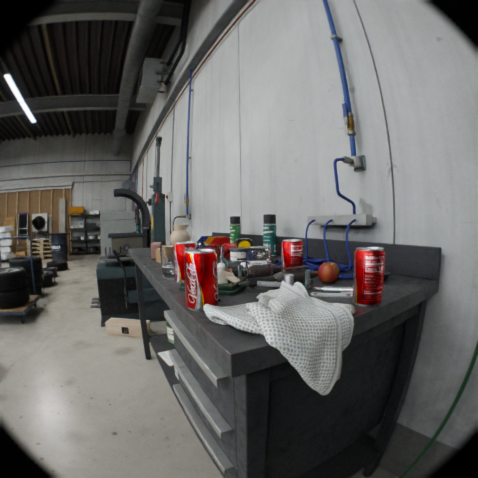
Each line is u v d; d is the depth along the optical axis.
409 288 0.606
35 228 8.190
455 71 0.511
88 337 2.234
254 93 1.612
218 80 2.134
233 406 0.451
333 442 0.594
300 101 1.226
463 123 0.543
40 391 1.207
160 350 1.740
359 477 0.722
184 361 0.773
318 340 0.396
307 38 1.100
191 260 0.514
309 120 1.185
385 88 0.783
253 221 1.708
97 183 9.934
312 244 1.176
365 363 0.609
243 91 1.741
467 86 0.490
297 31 1.156
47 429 0.886
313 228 1.223
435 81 0.592
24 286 2.476
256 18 1.503
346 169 1.019
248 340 0.383
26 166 8.307
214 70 2.216
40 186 8.558
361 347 0.591
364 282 0.501
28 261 3.122
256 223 1.677
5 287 2.153
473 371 0.514
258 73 1.549
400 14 0.608
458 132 0.567
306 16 1.067
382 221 0.882
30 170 8.422
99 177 9.955
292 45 1.214
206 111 2.403
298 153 1.282
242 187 1.819
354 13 0.799
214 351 0.390
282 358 0.378
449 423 0.538
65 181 9.178
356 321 0.456
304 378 0.382
